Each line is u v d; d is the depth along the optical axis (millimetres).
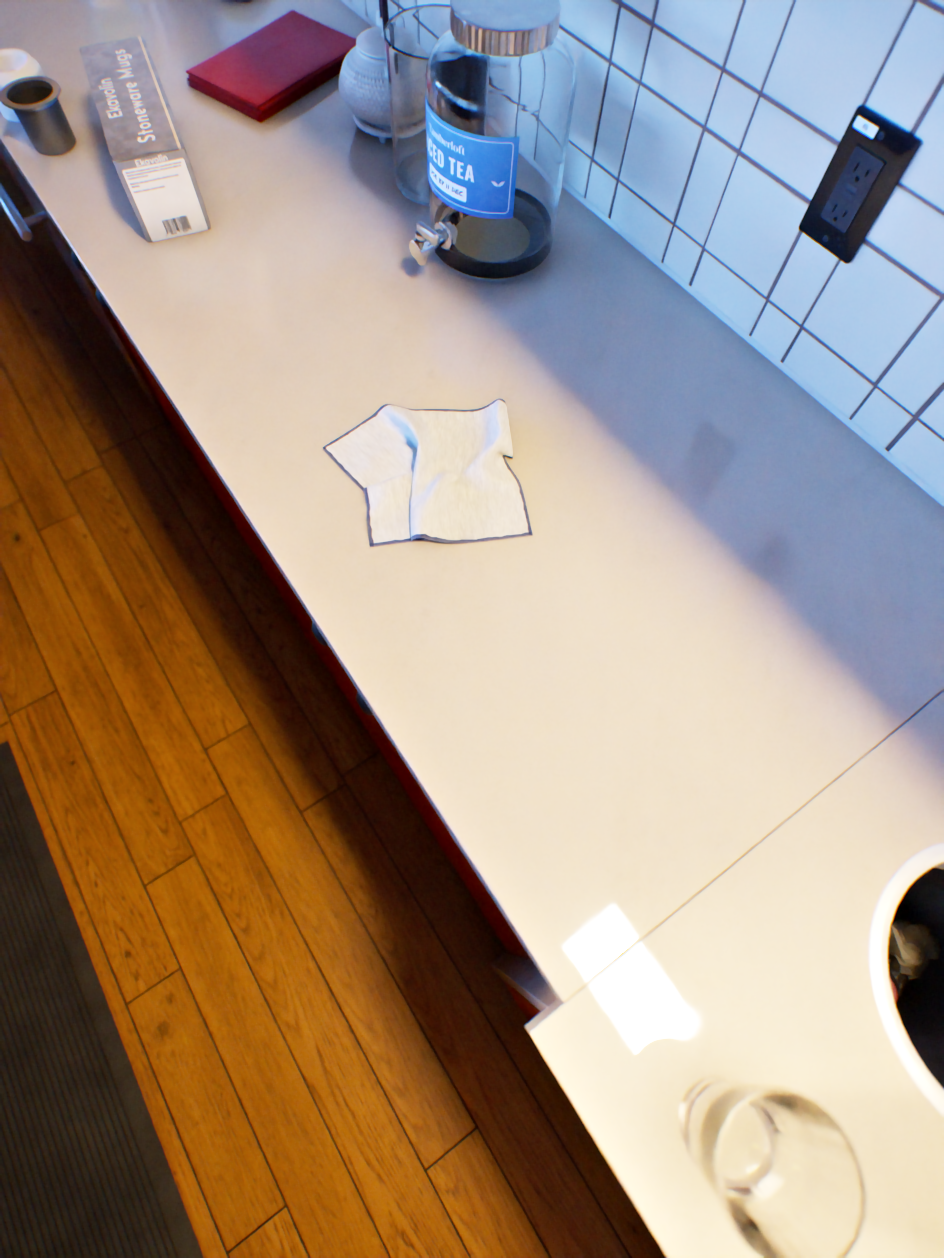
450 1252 1107
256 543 1270
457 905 1340
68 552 1693
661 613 663
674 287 872
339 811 1419
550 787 587
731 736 609
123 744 1479
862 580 681
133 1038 1237
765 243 747
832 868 559
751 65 662
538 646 647
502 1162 1160
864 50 577
